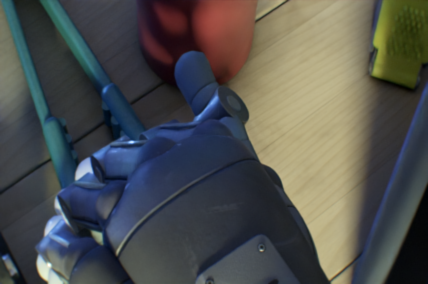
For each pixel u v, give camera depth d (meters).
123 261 0.308
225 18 0.488
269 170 0.365
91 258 0.307
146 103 0.547
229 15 0.487
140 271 0.303
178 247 0.303
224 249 0.304
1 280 0.441
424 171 0.397
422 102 0.397
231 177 0.322
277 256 0.305
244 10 0.496
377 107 0.554
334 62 0.566
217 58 0.522
